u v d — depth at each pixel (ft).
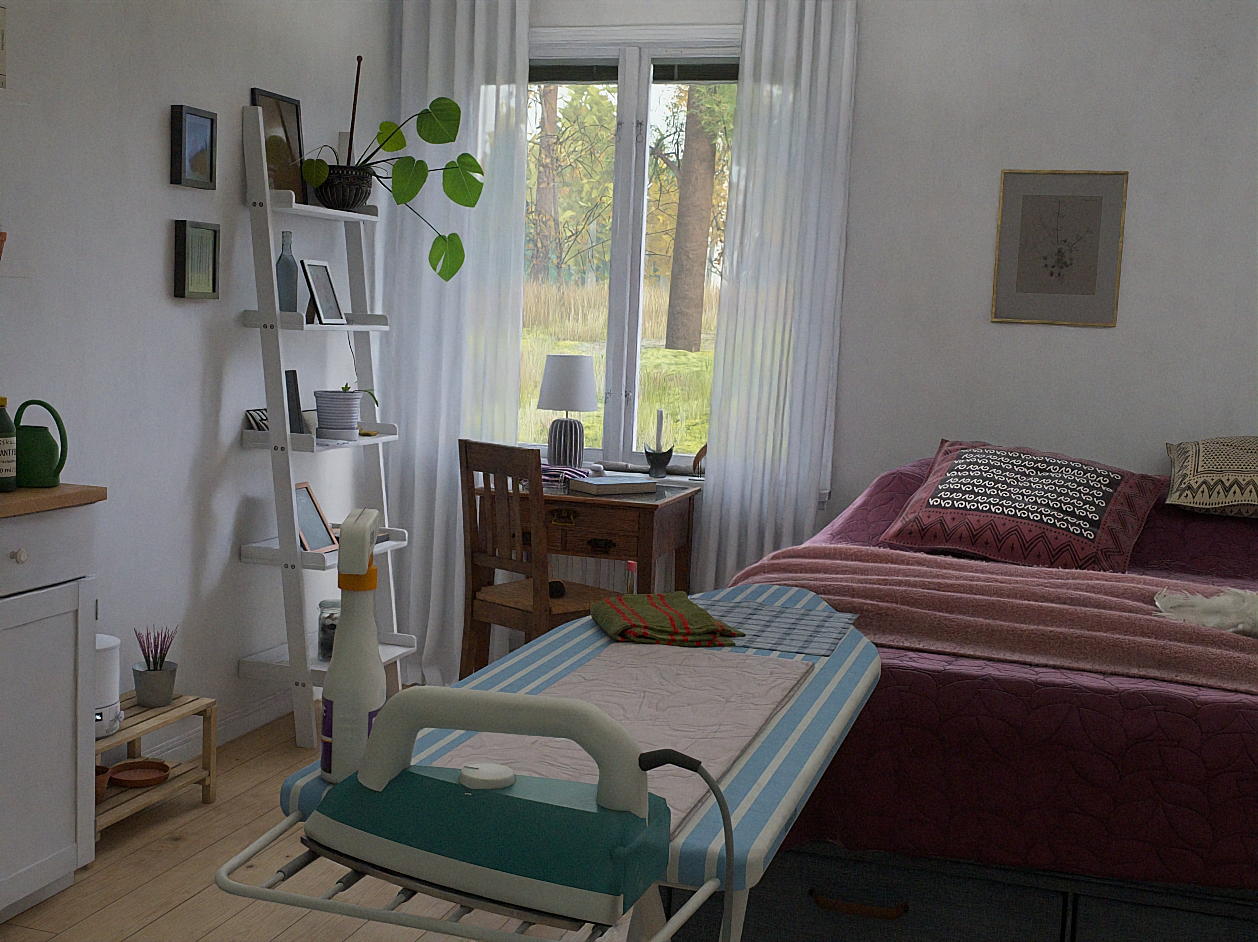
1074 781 8.314
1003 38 14.649
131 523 12.472
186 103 12.776
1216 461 12.985
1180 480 12.987
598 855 3.297
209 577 13.665
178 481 13.080
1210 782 8.085
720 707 4.948
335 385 15.693
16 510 9.327
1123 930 8.506
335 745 4.005
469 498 14.364
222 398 13.651
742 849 3.696
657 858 3.491
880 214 15.167
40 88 11.013
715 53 15.825
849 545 12.298
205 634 13.672
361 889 10.708
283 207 13.651
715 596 6.996
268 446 13.924
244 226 13.789
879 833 8.677
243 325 13.898
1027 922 8.669
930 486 13.287
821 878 9.026
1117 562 12.303
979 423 15.052
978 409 15.043
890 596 10.367
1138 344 14.521
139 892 10.480
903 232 15.113
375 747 3.592
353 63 15.548
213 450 13.572
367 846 3.583
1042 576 11.626
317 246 15.112
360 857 3.599
